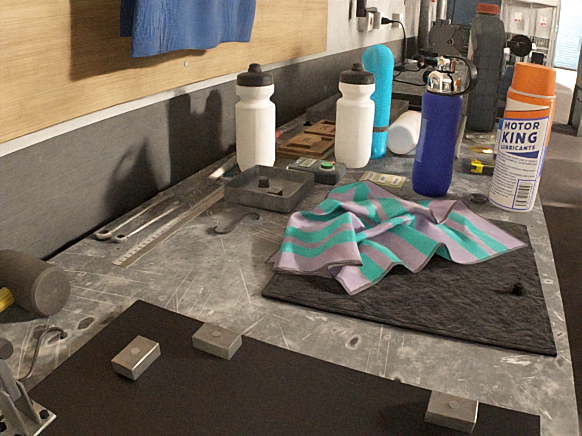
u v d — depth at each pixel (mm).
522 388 371
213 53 845
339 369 392
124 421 331
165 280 529
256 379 380
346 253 539
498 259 572
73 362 386
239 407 351
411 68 2392
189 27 629
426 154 741
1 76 449
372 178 839
